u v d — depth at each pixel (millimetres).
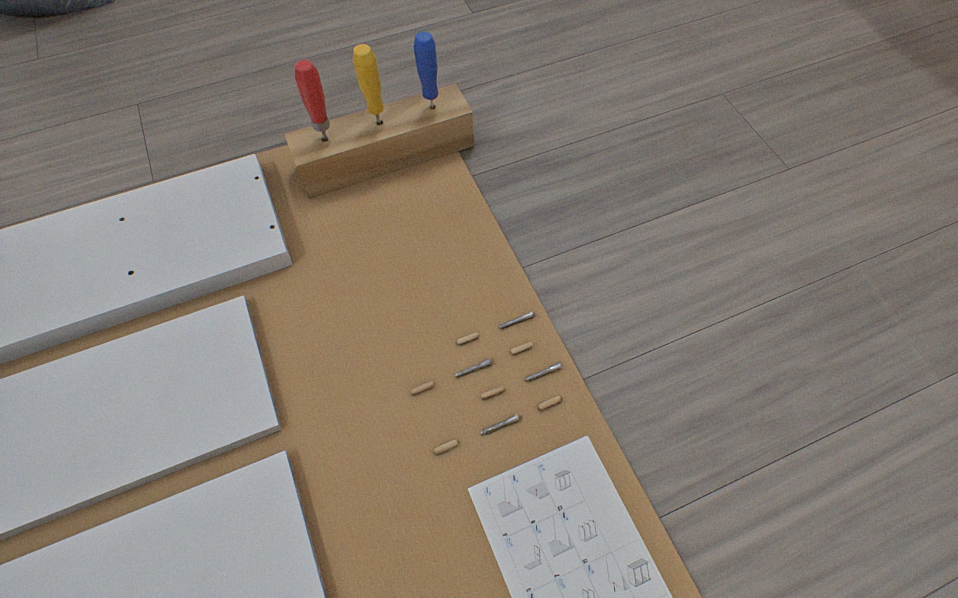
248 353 814
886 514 735
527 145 1033
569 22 1198
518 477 750
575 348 843
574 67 1132
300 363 825
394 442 772
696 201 975
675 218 958
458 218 950
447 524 722
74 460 741
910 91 1106
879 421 794
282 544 695
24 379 793
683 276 904
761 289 893
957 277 906
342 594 684
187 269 861
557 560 703
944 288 896
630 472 755
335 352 834
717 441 779
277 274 896
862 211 967
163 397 782
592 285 895
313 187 953
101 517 724
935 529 727
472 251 919
